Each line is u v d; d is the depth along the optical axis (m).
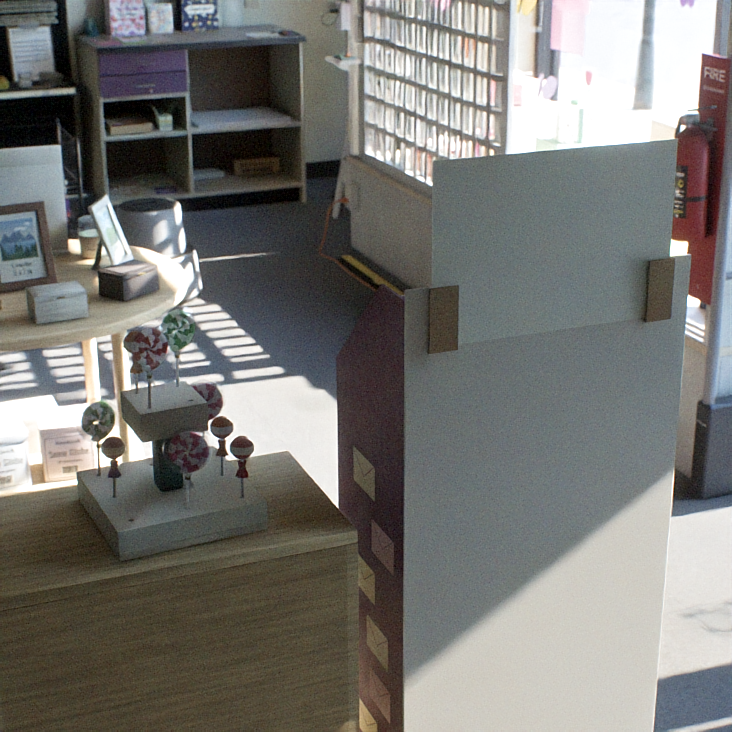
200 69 7.623
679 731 3.021
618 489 1.948
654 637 2.066
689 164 3.799
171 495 1.817
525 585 1.941
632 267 1.832
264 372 5.112
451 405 1.797
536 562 1.935
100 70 6.890
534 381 1.834
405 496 1.817
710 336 3.932
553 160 1.736
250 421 4.676
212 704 1.814
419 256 5.951
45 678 1.709
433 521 1.846
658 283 1.850
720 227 3.820
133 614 1.726
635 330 1.869
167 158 7.676
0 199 3.745
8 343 3.178
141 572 1.712
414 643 1.901
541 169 1.734
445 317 1.743
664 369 1.909
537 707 2.024
